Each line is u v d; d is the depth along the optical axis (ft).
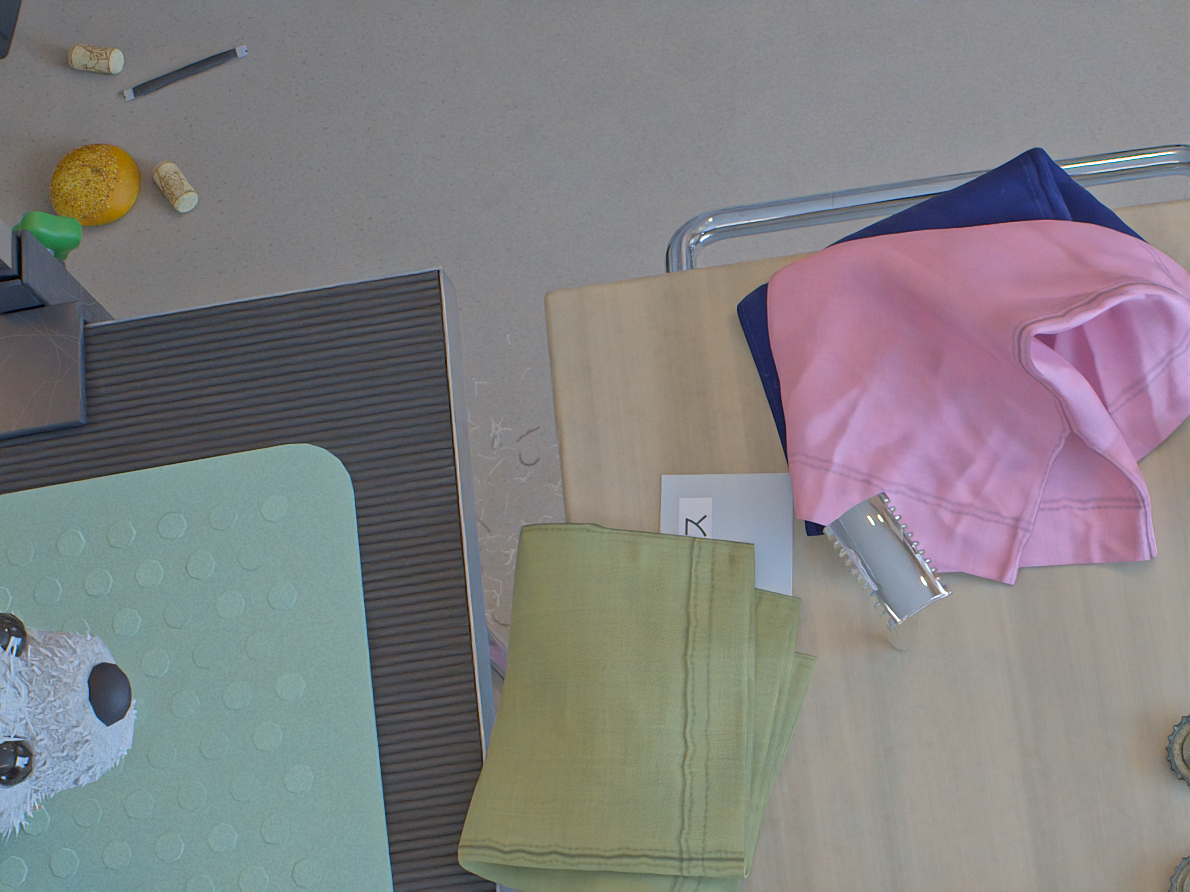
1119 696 2.768
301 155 5.853
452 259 5.769
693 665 2.751
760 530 2.823
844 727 2.762
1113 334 2.806
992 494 2.796
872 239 2.832
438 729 2.835
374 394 2.954
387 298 2.985
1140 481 2.779
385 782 2.820
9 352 2.949
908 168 5.818
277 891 2.777
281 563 2.885
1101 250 2.802
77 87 5.918
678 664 2.751
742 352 2.888
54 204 5.752
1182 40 5.906
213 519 2.899
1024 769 2.746
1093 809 2.733
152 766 2.818
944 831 2.728
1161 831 2.725
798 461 2.758
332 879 2.780
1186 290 2.828
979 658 2.782
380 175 5.834
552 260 5.765
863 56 5.903
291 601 2.869
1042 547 2.807
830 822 2.732
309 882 2.776
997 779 2.743
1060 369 2.690
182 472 2.919
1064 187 2.917
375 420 2.943
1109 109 5.856
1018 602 2.799
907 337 2.821
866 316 2.822
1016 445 2.795
